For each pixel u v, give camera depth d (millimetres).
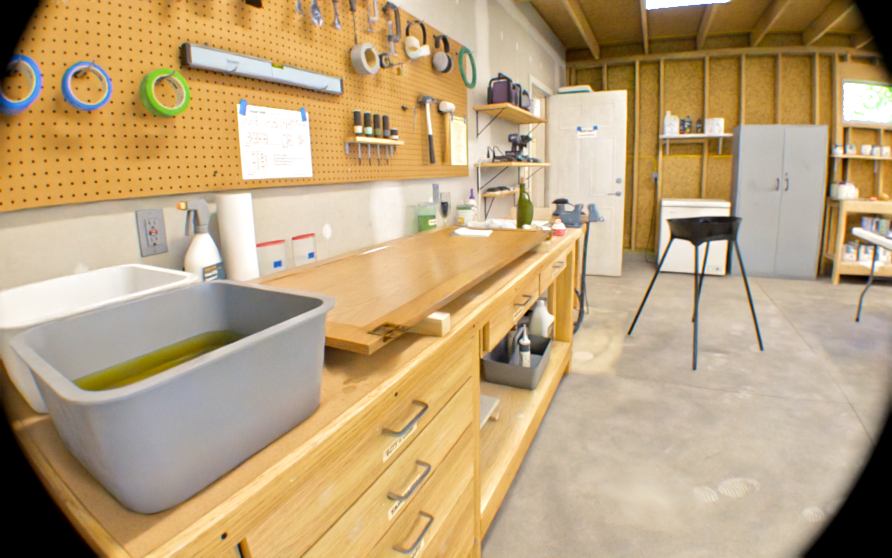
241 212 1069
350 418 537
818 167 3857
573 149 4514
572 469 1634
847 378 2077
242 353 421
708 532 1244
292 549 485
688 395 2121
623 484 1524
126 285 812
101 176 832
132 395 310
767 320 3077
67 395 296
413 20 1937
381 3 1704
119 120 856
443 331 794
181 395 362
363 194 1716
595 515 1383
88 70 746
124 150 873
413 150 2004
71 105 724
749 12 3713
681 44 4752
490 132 2984
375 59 1571
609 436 1833
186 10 969
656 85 4970
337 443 514
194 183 1039
